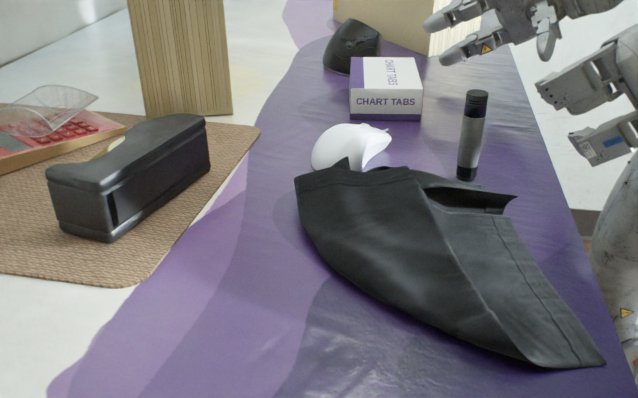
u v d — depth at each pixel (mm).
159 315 409
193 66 690
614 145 479
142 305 418
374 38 831
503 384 357
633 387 356
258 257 468
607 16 1570
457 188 494
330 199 487
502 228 496
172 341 387
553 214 527
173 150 528
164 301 422
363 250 440
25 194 549
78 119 675
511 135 678
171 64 689
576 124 1726
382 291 413
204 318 406
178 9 657
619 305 910
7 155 580
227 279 443
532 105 1718
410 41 976
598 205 1842
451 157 628
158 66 682
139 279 440
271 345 384
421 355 377
